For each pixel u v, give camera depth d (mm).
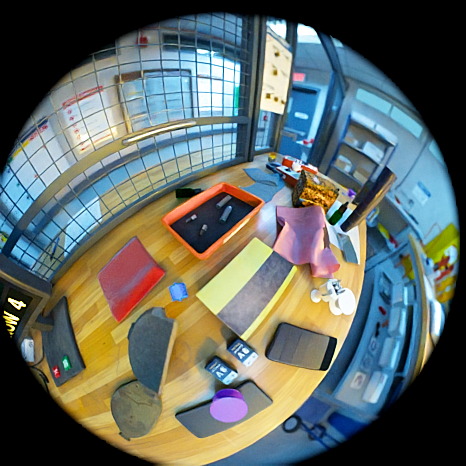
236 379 127
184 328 175
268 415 77
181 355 148
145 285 201
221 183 345
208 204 330
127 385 90
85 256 236
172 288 204
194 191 343
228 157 563
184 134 1402
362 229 315
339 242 277
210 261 246
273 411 81
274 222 307
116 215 285
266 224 302
